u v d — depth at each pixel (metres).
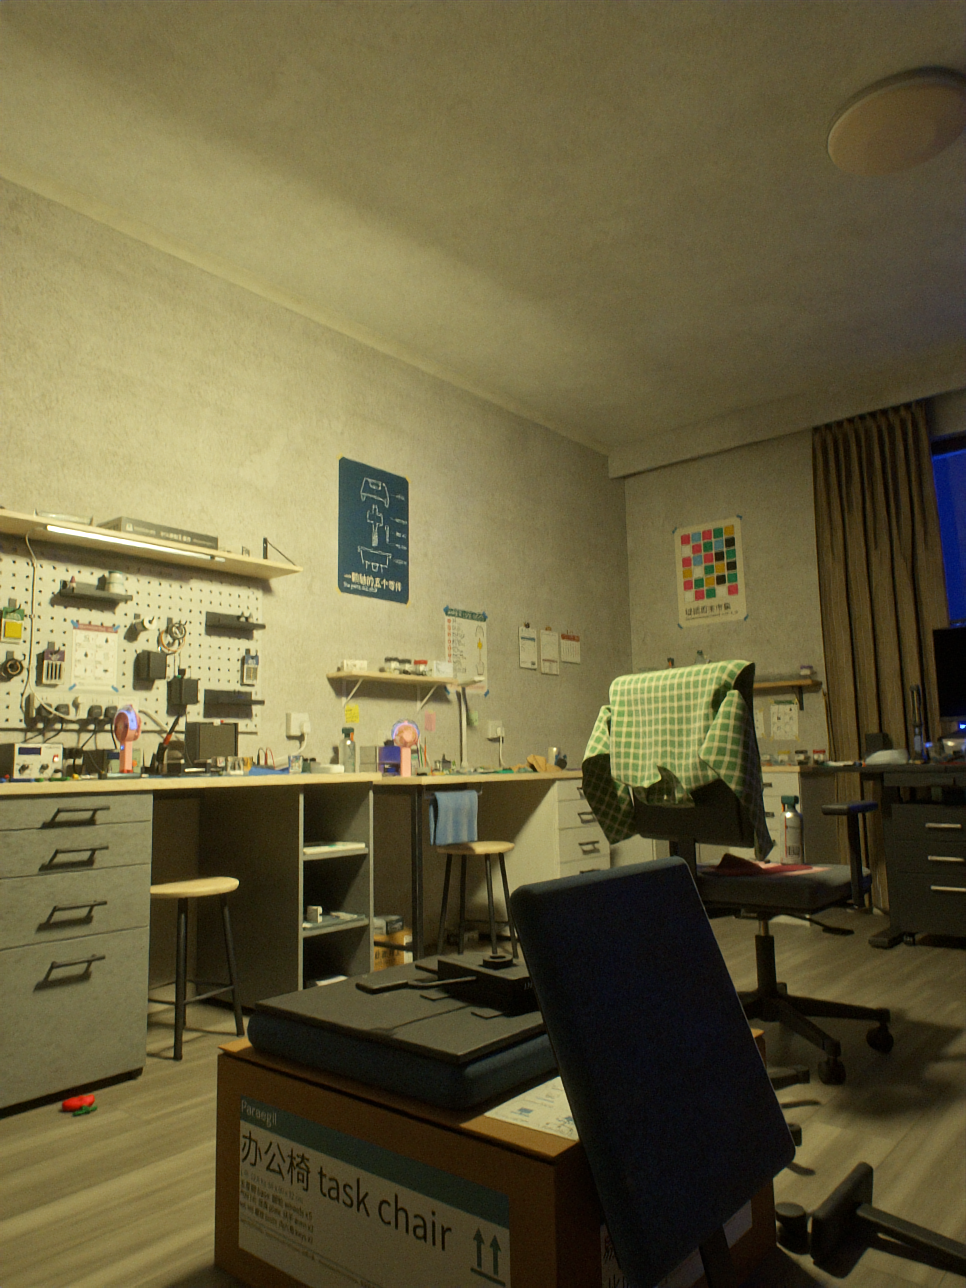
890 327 4.018
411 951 3.168
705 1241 1.134
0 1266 1.423
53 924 2.141
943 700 4.017
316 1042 1.327
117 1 2.230
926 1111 1.964
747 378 4.528
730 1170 1.158
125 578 2.995
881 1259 1.391
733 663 2.206
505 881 3.609
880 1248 1.422
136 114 2.616
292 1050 1.358
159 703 3.022
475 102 2.598
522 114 2.650
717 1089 1.218
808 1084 2.142
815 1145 1.804
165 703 3.039
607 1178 1.013
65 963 2.121
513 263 3.441
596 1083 1.053
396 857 3.813
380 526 3.935
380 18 2.298
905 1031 2.535
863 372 4.485
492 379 4.478
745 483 5.090
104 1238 1.502
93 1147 1.867
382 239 3.266
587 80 2.523
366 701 3.770
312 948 3.097
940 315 3.917
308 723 3.455
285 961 2.732
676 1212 1.049
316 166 2.861
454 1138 1.121
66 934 2.162
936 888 3.544
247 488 3.412
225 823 2.997
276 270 3.455
